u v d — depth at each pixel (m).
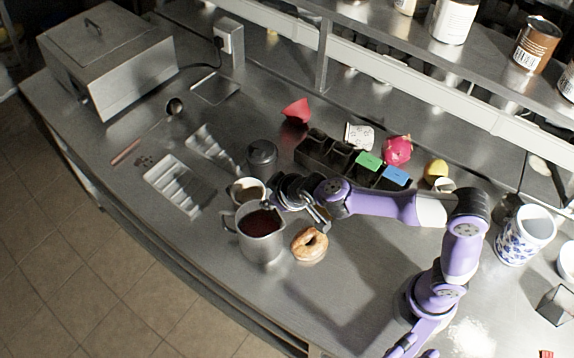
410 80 1.105
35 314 1.041
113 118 0.969
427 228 0.975
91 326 1.126
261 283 0.754
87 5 2.259
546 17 3.510
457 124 1.331
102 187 1.121
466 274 0.584
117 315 1.210
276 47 1.435
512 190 1.157
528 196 1.145
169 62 1.110
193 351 1.222
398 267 0.869
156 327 1.240
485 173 1.178
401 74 1.106
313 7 0.896
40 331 1.002
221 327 1.339
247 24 1.517
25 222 1.313
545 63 0.854
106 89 0.895
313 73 1.363
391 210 0.510
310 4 0.894
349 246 0.883
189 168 0.926
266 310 0.710
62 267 1.251
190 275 1.284
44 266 1.212
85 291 1.223
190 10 1.511
